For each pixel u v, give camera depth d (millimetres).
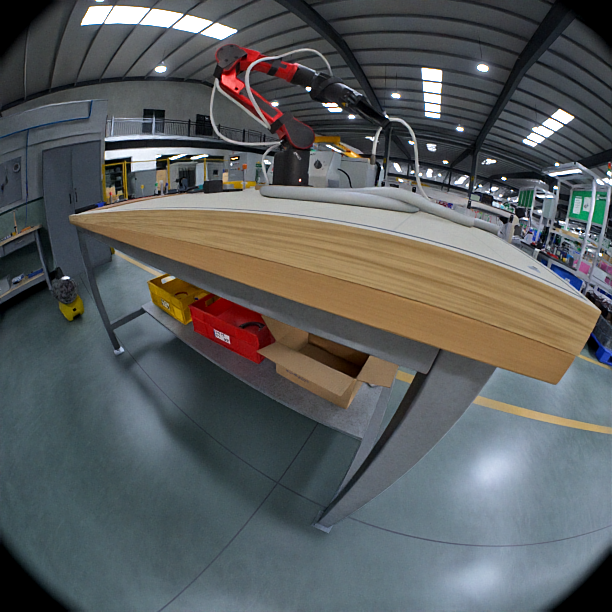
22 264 1287
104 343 1078
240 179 4294
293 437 793
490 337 67
